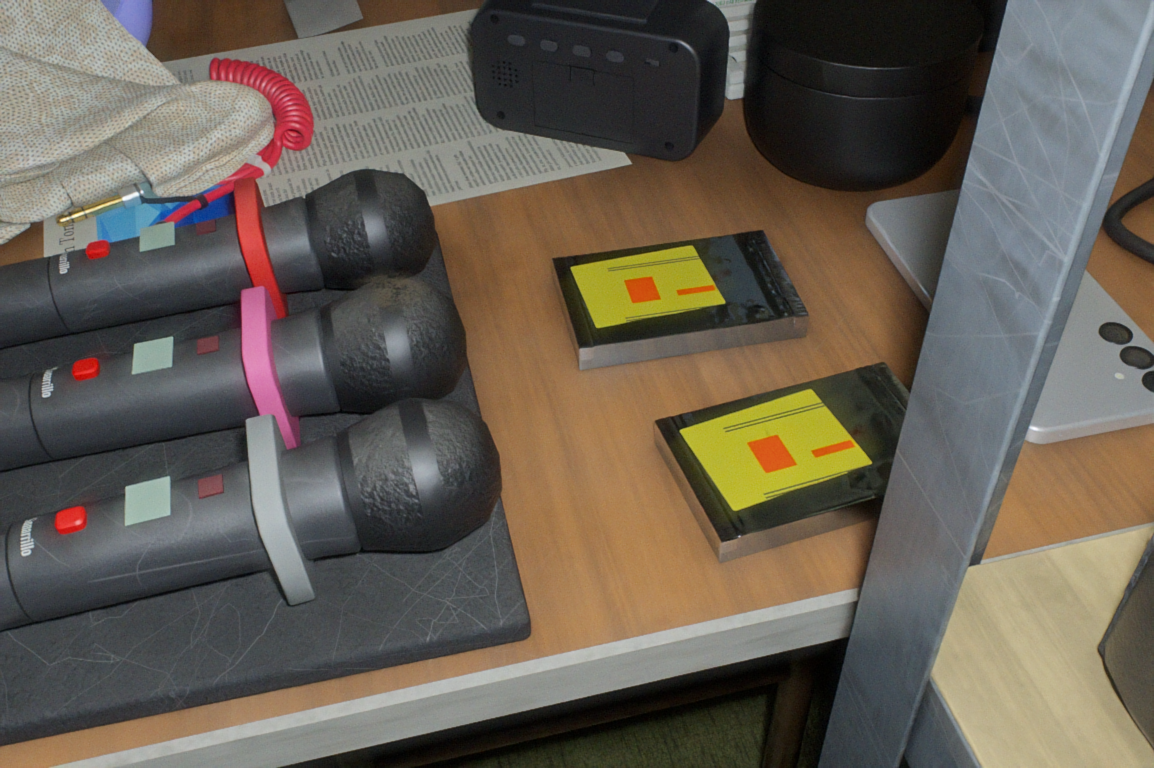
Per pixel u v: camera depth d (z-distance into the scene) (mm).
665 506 432
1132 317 507
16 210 570
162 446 444
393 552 404
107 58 618
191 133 585
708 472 427
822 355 493
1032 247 211
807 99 541
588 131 610
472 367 492
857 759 352
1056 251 204
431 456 368
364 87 672
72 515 362
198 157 580
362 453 371
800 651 750
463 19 735
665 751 1165
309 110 624
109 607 389
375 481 367
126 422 415
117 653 375
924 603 284
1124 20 176
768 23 553
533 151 617
